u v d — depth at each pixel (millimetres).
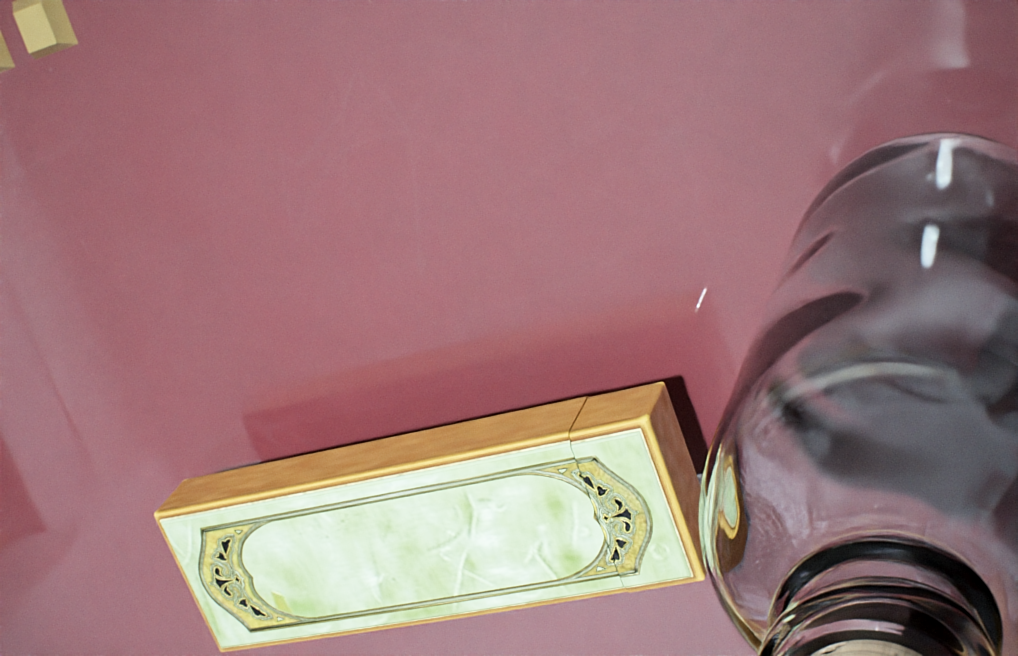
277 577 249
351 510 240
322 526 243
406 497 236
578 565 232
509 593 238
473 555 237
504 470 229
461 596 241
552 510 230
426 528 237
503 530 234
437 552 239
